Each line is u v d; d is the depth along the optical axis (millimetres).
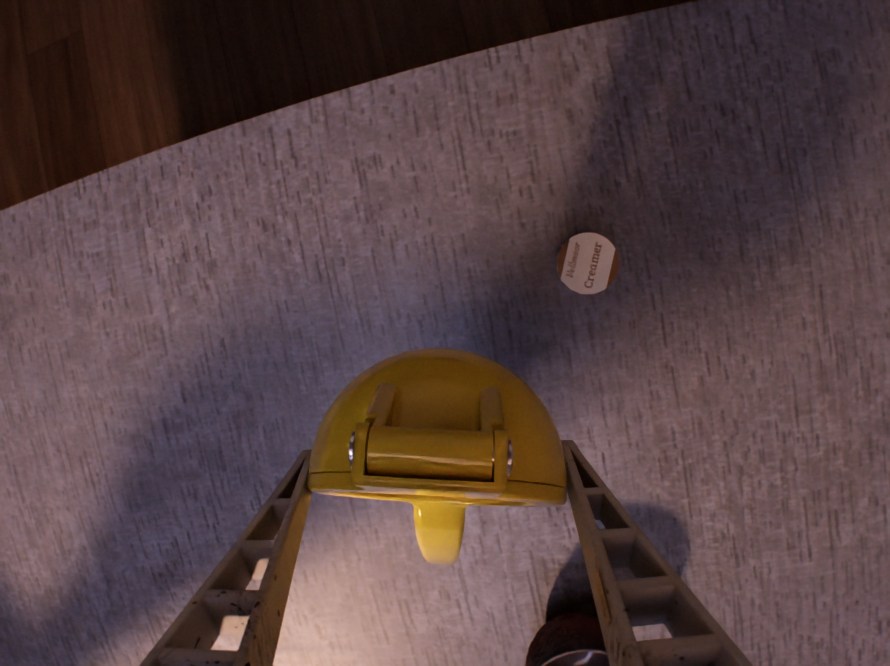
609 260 338
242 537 132
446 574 397
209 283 390
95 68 1245
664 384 369
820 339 356
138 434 408
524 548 390
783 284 355
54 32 1245
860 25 331
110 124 1256
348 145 371
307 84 1205
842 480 364
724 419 368
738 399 365
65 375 410
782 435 365
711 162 351
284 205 379
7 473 425
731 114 346
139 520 417
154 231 390
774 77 341
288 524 136
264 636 112
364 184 373
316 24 1189
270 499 146
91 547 424
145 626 428
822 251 350
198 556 415
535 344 374
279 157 376
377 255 377
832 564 371
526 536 389
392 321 381
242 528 408
